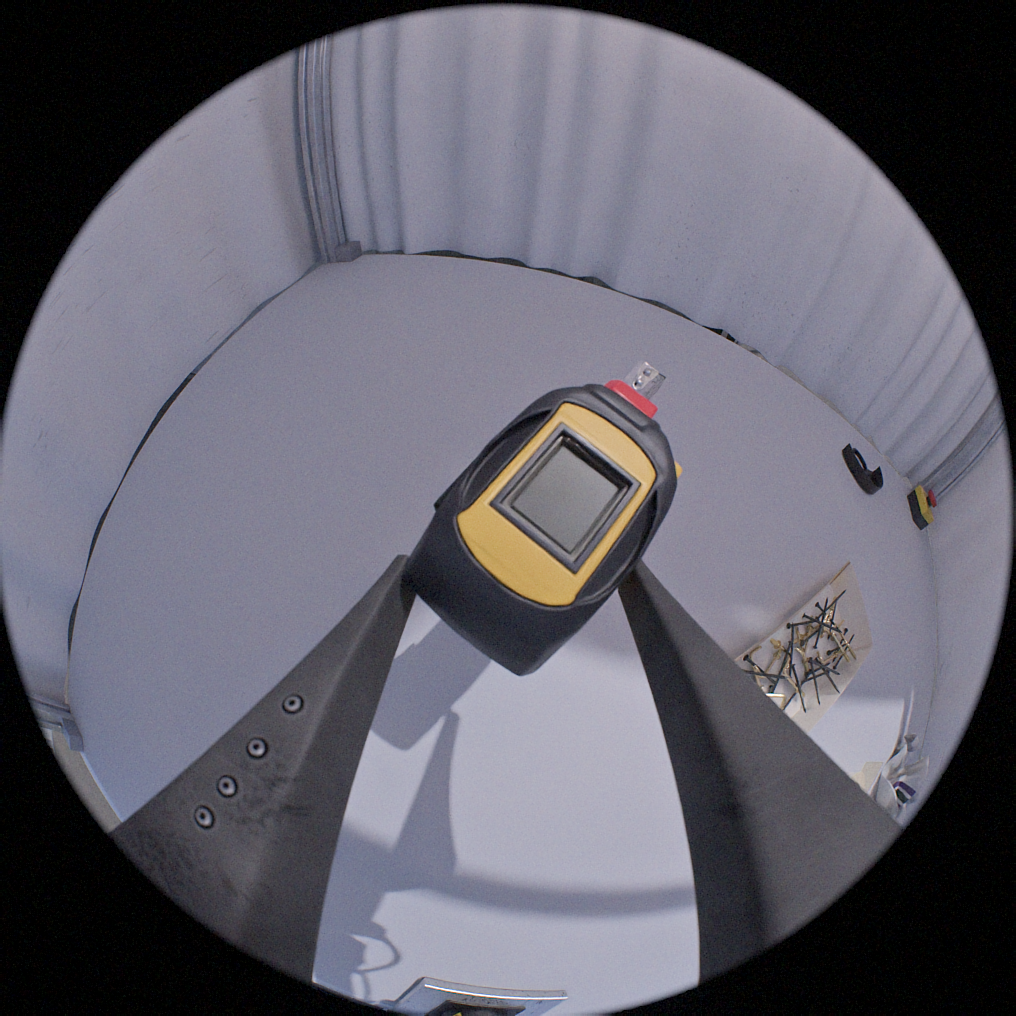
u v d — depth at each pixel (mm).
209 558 225
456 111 217
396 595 83
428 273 439
